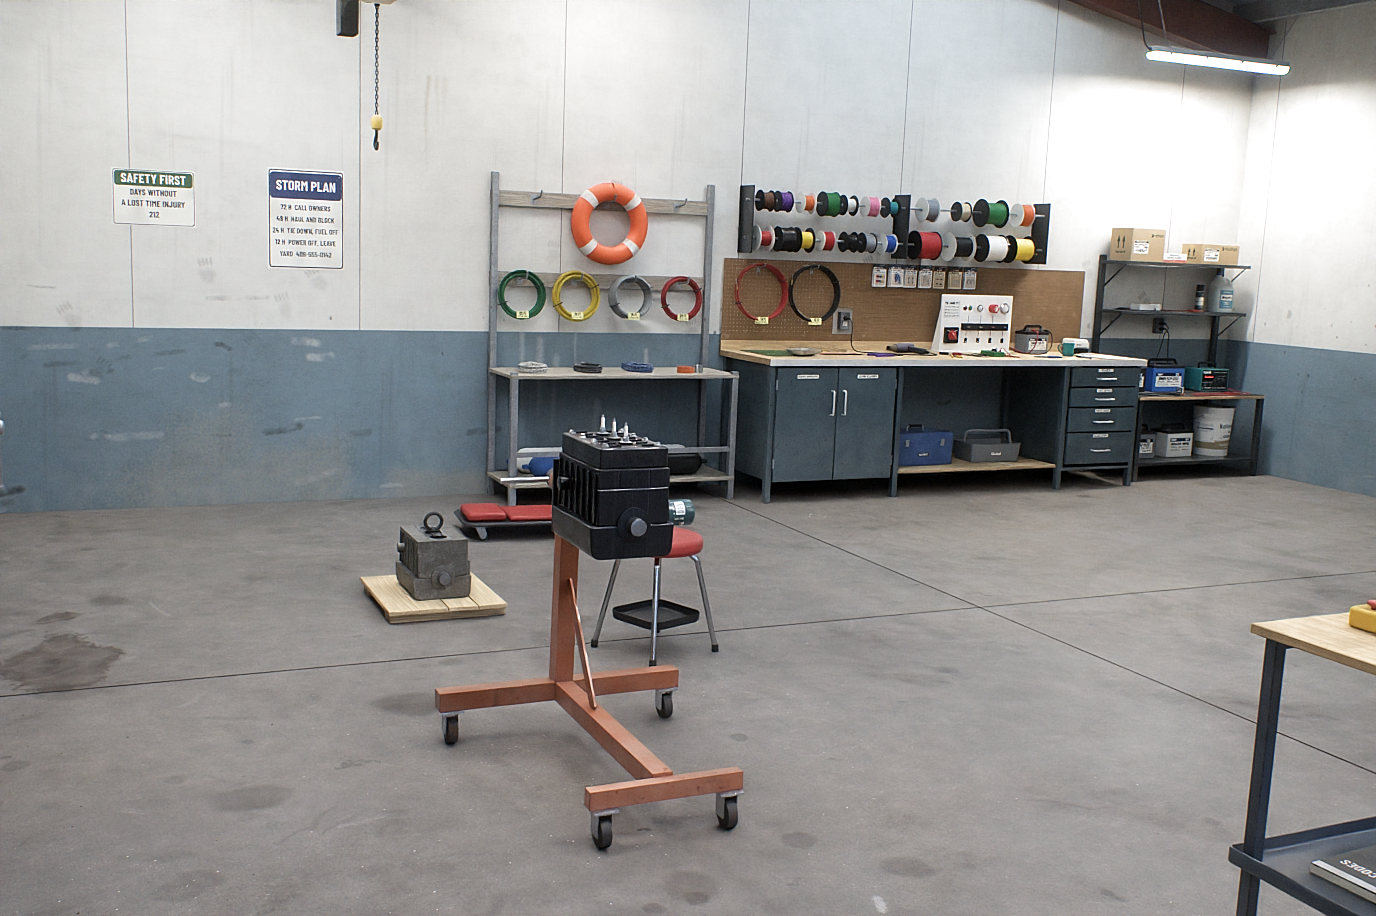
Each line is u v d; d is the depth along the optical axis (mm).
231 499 7634
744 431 8589
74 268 7118
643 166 8352
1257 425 10113
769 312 8853
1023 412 9575
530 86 7978
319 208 7584
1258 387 10325
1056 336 9867
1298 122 9924
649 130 8331
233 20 7250
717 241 8641
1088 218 9846
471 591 5712
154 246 7263
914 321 9334
